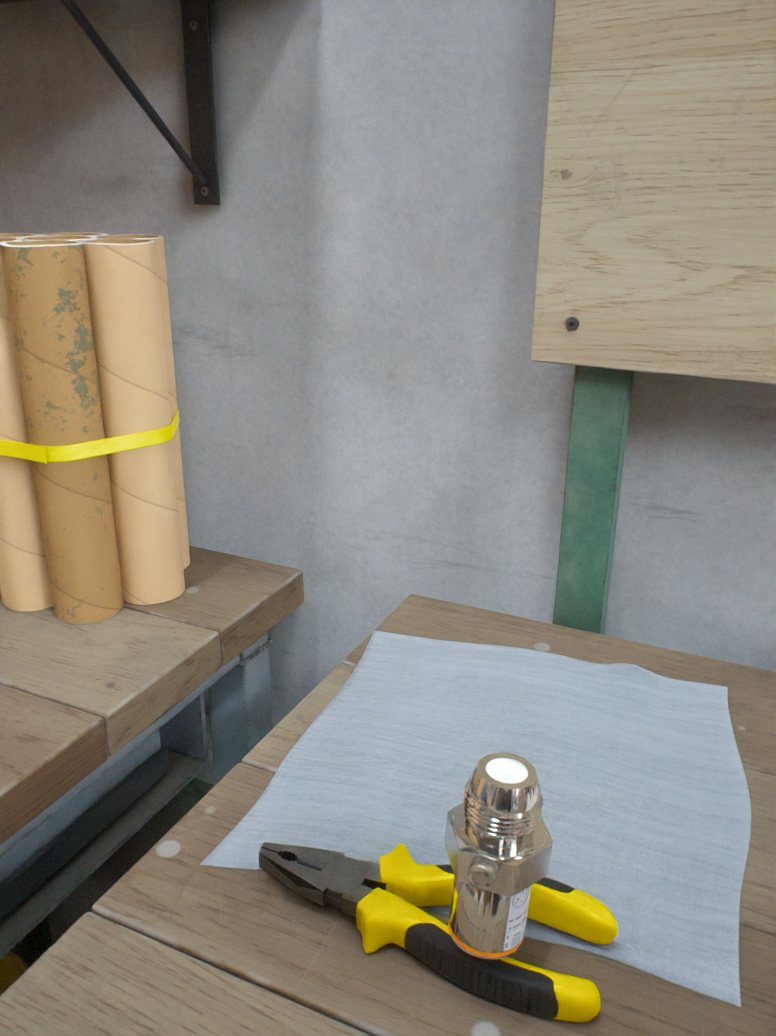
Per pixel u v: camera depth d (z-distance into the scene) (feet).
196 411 3.020
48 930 3.697
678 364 1.994
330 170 2.522
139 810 2.634
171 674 2.184
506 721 1.973
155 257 2.224
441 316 2.525
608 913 1.376
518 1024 1.272
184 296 2.883
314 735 1.916
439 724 1.960
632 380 2.179
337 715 1.988
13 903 2.213
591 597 2.346
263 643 2.770
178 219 2.794
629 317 2.006
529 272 2.376
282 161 2.576
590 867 1.559
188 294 2.873
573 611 2.382
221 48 2.540
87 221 2.949
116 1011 1.285
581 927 1.385
